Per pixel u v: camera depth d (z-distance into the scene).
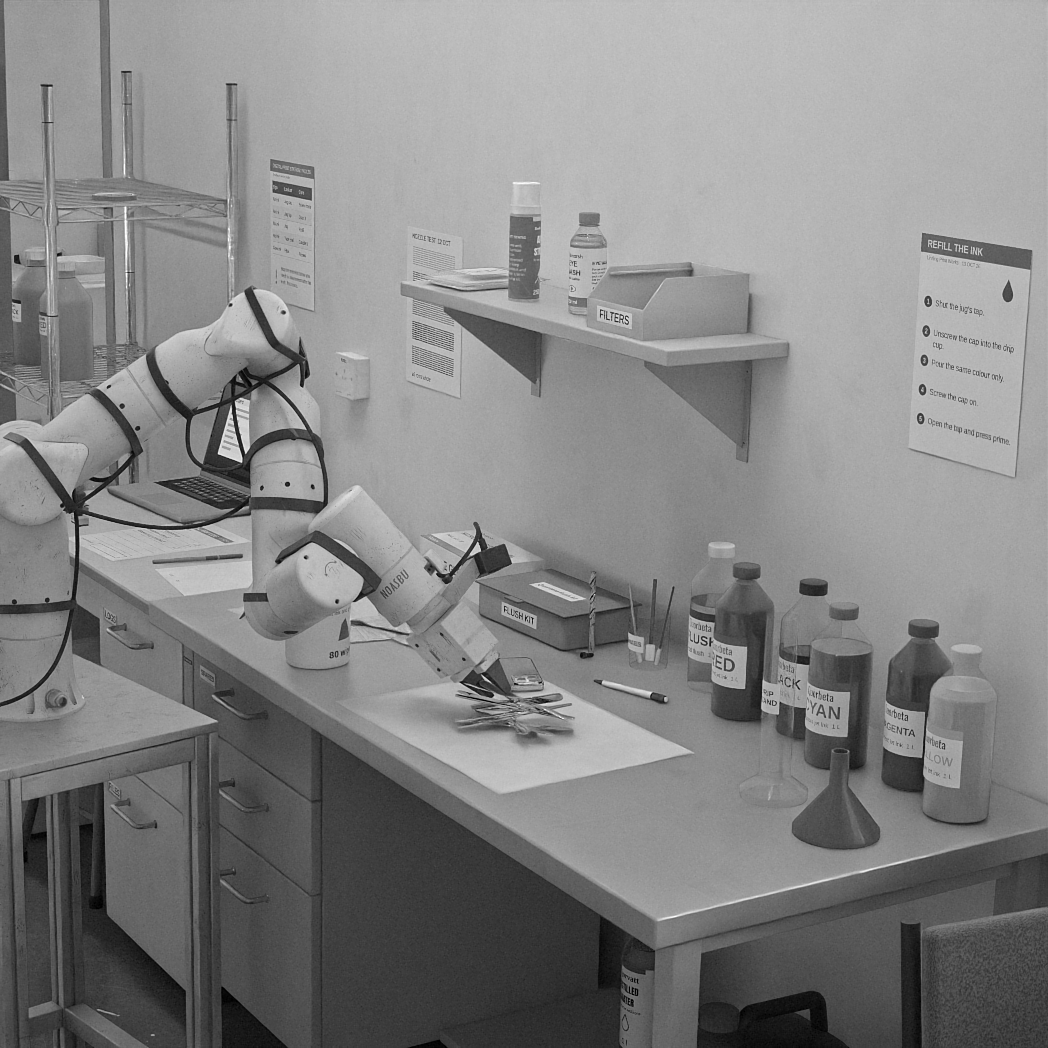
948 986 2.458
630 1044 3.520
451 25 4.038
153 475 5.497
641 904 2.568
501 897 3.638
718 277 3.308
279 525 3.177
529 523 3.988
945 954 2.452
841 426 3.215
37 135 7.651
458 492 4.197
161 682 3.972
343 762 3.424
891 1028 3.262
